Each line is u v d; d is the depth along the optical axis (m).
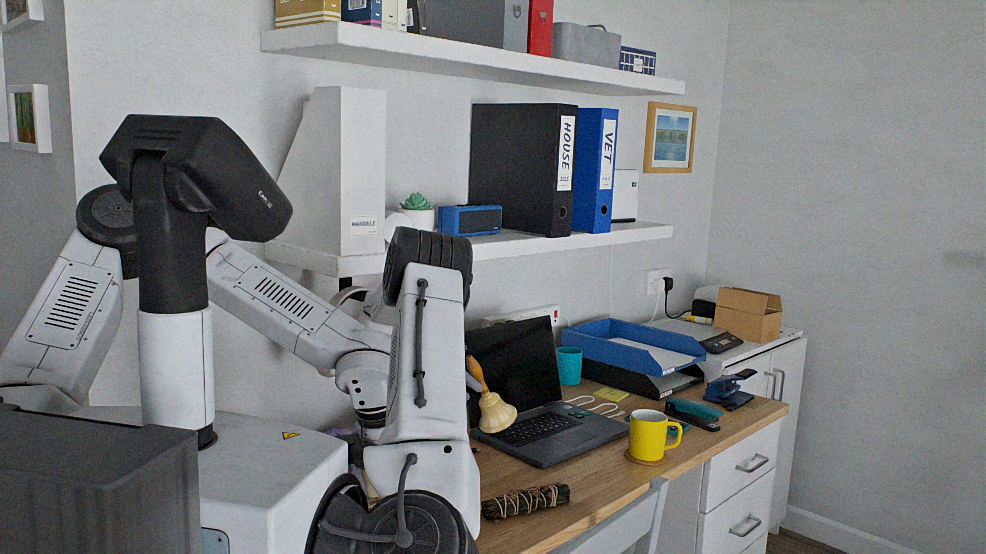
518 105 1.802
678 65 2.606
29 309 0.895
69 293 0.921
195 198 0.659
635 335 2.361
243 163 0.663
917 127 2.414
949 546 2.479
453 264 0.909
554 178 1.750
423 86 1.792
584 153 1.891
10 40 1.447
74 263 0.945
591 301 2.446
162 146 0.646
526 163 1.804
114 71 1.290
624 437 1.768
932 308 2.440
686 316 2.718
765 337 2.468
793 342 2.588
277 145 1.537
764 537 2.114
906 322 2.498
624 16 2.333
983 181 2.304
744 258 2.872
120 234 0.977
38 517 0.496
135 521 0.506
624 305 2.595
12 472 0.494
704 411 1.837
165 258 0.658
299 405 1.676
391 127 1.742
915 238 2.453
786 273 2.764
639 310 2.673
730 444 1.805
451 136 1.883
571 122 1.762
